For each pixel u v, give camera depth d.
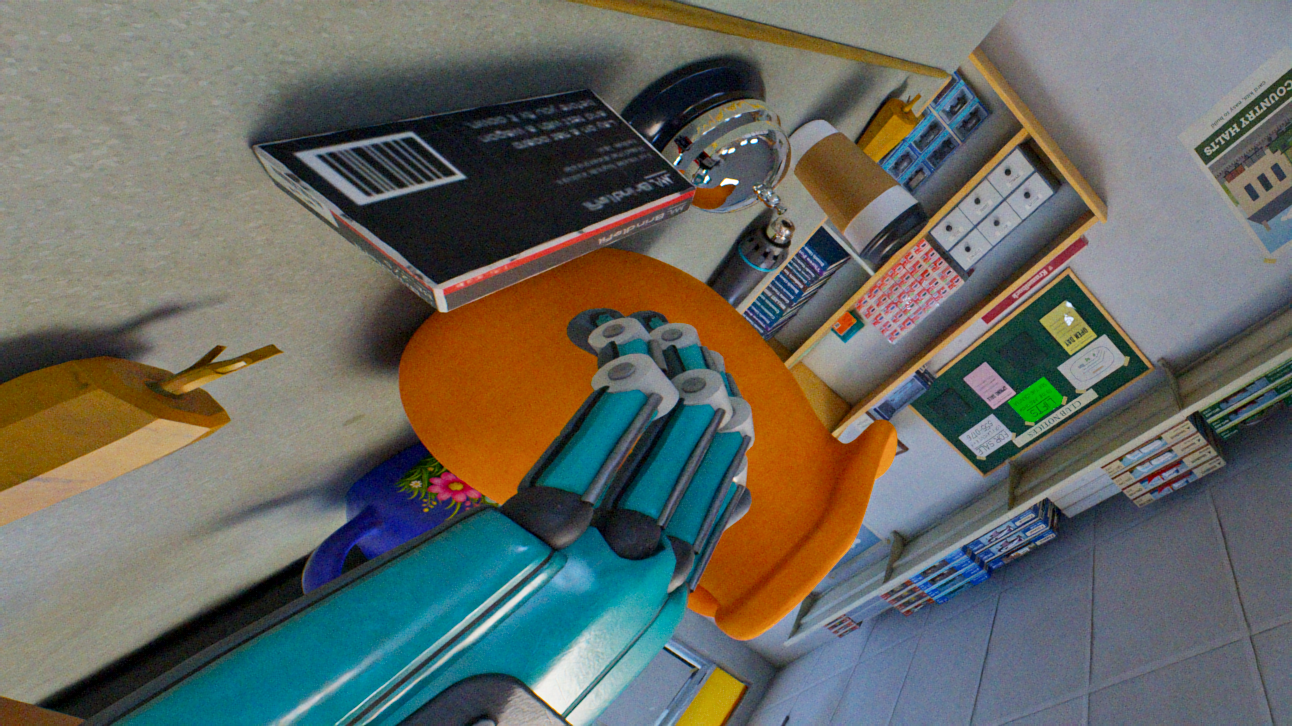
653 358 0.089
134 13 0.094
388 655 0.052
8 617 0.186
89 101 0.099
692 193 0.198
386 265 0.139
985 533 2.193
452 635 0.056
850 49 0.306
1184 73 1.583
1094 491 2.156
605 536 0.074
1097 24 1.557
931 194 1.854
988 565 2.282
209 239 0.134
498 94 0.162
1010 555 2.231
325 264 0.165
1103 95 1.642
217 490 0.213
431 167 0.145
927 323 2.099
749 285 0.462
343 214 0.129
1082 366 2.085
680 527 0.090
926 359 1.896
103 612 0.222
